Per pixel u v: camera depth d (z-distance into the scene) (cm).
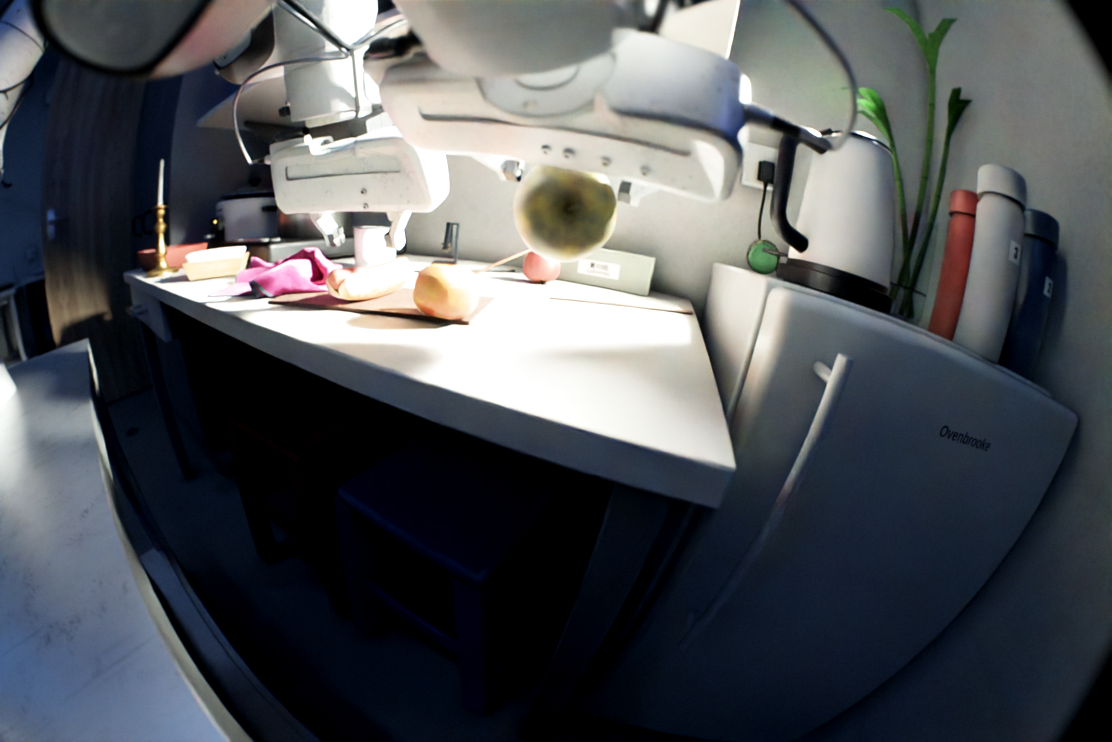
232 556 71.6
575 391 22.3
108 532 11.3
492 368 24.3
